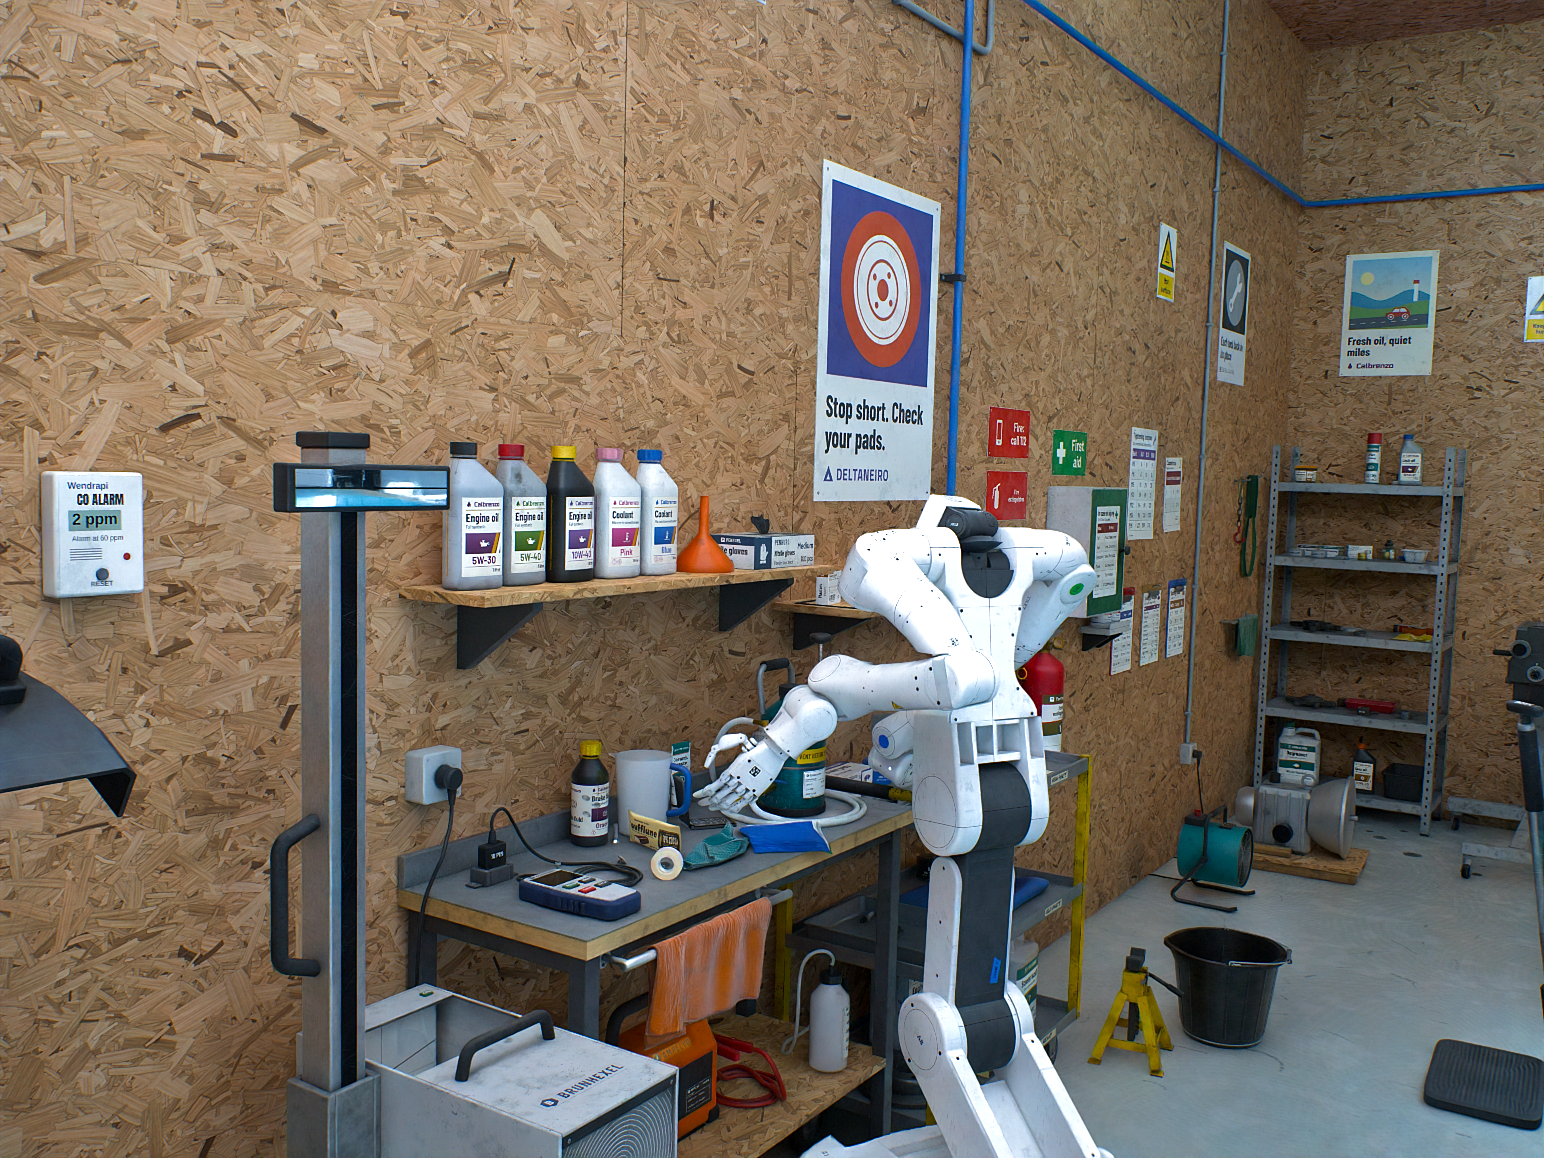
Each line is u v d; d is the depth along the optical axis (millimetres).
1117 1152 3323
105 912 1860
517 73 2382
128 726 1868
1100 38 4570
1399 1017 4210
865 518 3496
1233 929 4160
